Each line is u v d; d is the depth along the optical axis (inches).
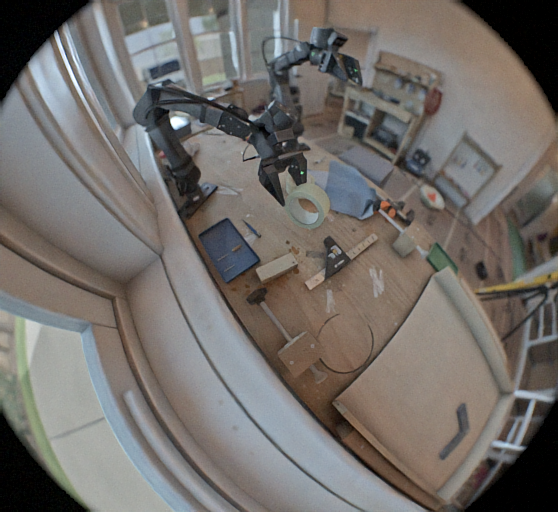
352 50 136.11
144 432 2.84
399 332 14.58
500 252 56.03
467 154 50.04
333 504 2.34
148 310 6.96
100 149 4.09
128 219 5.66
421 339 13.90
